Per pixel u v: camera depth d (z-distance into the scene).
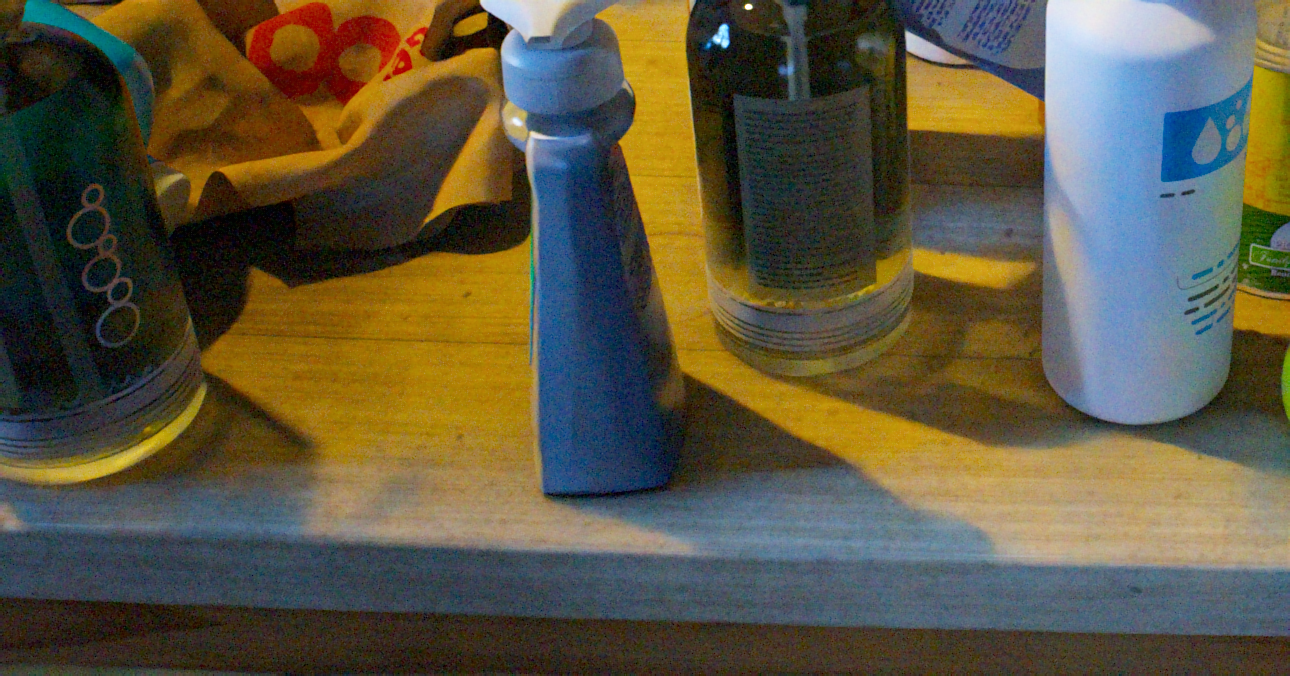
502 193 0.721
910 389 0.661
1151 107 0.581
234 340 0.665
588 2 0.541
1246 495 0.622
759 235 0.631
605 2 0.546
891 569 0.594
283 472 0.609
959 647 0.654
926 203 0.760
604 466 0.601
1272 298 0.715
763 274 0.639
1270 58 0.675
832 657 0.656
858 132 0.620
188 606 0.641
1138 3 0.580
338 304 0.686
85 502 0.592
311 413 0.634
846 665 0.658
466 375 0.656
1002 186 0.773
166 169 0.667
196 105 0.737
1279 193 0.691
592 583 0.596
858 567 0.593
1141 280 0.614
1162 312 0.622
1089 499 0.617
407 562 0.590
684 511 0.604
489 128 0.725
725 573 0.594
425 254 0.715
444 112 0.731
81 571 0.592
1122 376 0.635
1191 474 0.630
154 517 0.588
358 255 0.712
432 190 0.728
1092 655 0.657
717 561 0.591
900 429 0.643
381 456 0.618
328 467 0.612
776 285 0.640
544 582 0.595
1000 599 0.601
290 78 0.774
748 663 0.657
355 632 0.648
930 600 0.601
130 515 0.588
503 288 0.699
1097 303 0.623
